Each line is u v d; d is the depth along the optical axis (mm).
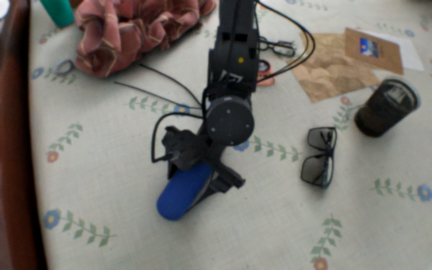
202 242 430
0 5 1479
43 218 444
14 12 701
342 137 543
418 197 477
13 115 537
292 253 423
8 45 607
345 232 441
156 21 593
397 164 514
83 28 648
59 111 555
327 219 453
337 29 728
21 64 661
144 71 619
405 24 773
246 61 326
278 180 489
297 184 487
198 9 678
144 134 532
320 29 723
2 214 386
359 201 472
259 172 497
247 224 447
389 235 440
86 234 428
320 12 773
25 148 545
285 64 645
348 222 451
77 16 623
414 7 837
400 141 542
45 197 459
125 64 587
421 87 630
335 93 600
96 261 406
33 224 465
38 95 578
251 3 343
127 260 410
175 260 413
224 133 306
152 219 446
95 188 470
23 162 515
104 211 450
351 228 446
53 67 622
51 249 414
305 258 420
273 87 606
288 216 456
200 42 676
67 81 599
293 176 495
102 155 505
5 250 360
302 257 421
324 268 412
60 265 400
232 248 427
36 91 586
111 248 418
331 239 435
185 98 582
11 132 506
